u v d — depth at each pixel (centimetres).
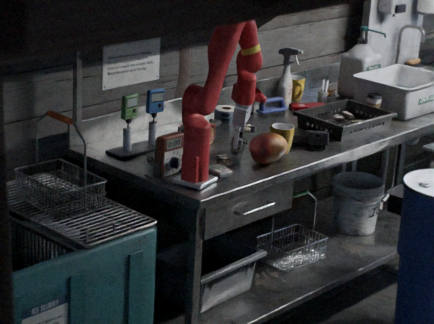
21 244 326.9
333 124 398.3
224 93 430.0
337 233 465.7
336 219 466.5
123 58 394.0
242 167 363.5
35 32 64.7
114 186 368.4
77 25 67.1
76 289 300.9
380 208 539.7
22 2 63.3
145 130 399.0
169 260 397.8
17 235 327.2
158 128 402.5
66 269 296.5
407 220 403.7
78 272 300.5
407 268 409.1
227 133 401.5
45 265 290.9
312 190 520.2
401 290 415.5
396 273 486.4
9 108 359.6
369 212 460.2
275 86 455.3
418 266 401.9
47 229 313.3
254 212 351.3
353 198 454.6
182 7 74.1
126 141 367.9
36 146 336.4
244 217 354.6
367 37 492.7
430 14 559.6
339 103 430.8
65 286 298.1
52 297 295.3
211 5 76.4
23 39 64.1
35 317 292.4
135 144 377.7
